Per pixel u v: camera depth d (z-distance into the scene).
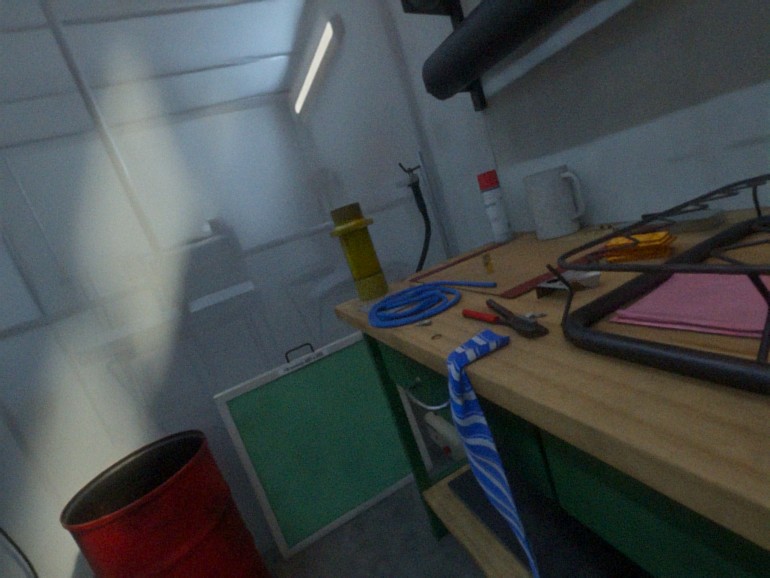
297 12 1.397
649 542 0.357
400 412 1.177
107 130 1.204
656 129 0.840
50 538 1.213
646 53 0.803
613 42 0.852
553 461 0.451
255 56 1.349
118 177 1.224
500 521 1.023
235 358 1.387
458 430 0.524
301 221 1.447
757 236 0.591
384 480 1.520
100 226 1.210
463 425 0.508
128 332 1.253
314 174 1.449
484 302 0.717
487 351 0.499
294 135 1.410
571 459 0.418
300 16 1.401
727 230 0.593
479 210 1.503
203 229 1.317
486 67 0.976
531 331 0.498
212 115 1.312
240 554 1.141
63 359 1.198
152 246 1.272
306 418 1.426
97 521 0.918
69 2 1.147
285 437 1.398
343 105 1.480
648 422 0.298
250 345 1.400
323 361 1.456
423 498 1.239
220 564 1.072
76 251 1.189
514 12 0.797
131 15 1.203
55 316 1.185
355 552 1.318
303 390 1.426
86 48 1.170
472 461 0.566
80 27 1.161
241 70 1.340
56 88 1.147
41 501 1.199
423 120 1.616
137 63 1.218
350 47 1.472
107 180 1.211
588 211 1.068
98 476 1.168
